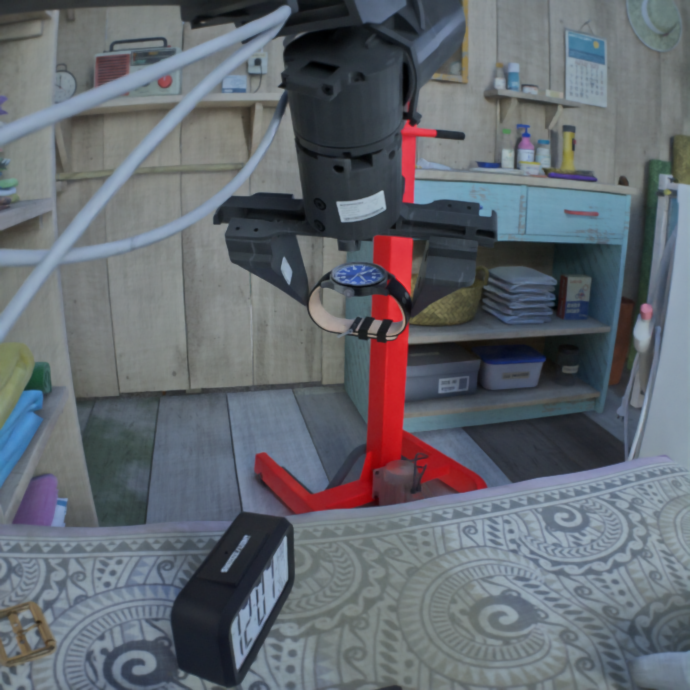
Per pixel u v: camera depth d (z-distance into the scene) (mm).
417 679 367
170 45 1671
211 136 1913
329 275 421
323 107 255
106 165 1859
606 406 2135
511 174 1872
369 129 266
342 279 408
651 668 309
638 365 983
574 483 626
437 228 345
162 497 1523
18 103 877
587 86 2126
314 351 2238
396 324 429
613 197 1812
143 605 428
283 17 183
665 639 374
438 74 1979
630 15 2070
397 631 412
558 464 1720
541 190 1746
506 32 2011
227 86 1805
